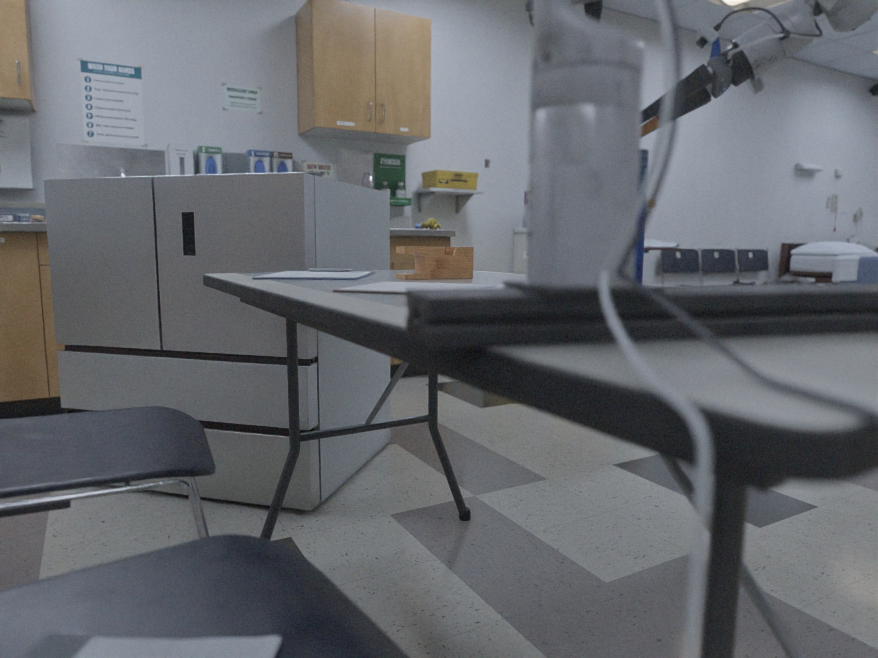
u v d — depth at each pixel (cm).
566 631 133.1
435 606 142.0
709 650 52.0
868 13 94.5
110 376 199.8
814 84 637.0
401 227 426.5
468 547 170.0
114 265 193.8
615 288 49.7
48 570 155.1
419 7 414.8
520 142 467.8
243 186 179.2
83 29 324.2
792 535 177.6
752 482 38.0
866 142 697.6
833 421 28.7
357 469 223.2
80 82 326.6
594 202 49.0
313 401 186.5
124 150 340.7
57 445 115.7
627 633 132.4
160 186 186.0
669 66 40.8
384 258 240.9
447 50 428.9
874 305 58.2
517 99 461.7
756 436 29.2
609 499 202.7
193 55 351.6
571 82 48.2
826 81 646.6
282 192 176.4
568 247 49.4
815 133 647.9
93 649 57.4
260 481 191.0
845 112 670.3
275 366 184.4
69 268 198.3
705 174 572.0
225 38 358.7
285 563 75.3
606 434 48.5
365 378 226.9
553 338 49.8
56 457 109.0
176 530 178.0
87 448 113.8
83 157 331.6
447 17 425.7
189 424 134.4
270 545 79.8
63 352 203.3
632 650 126.8
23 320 277.9
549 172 50.2
